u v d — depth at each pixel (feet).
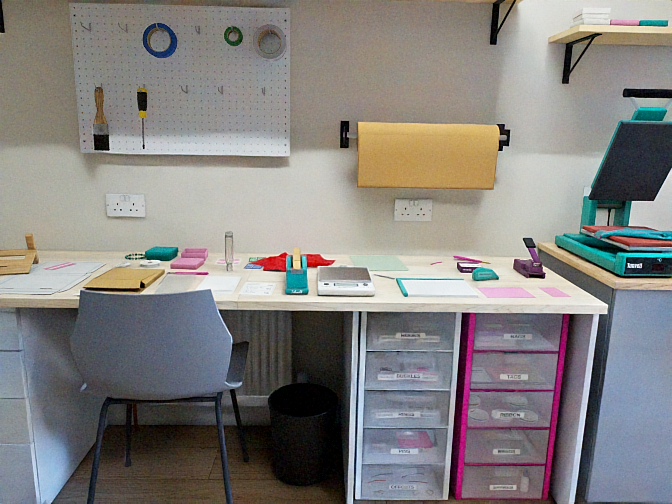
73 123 6.455
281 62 6.277
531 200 6.778
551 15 6.312
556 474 5.908
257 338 6.783
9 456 5.319
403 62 6.388
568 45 6.363
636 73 6.474
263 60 6.268
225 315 6.726
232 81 6.310
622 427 5.435
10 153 6.514
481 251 6.906
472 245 6.886
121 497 5.851
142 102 6.194
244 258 6.535
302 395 6.607
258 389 6.933
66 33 6.238
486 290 5.393
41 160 6.540
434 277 5.797
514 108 6.531
